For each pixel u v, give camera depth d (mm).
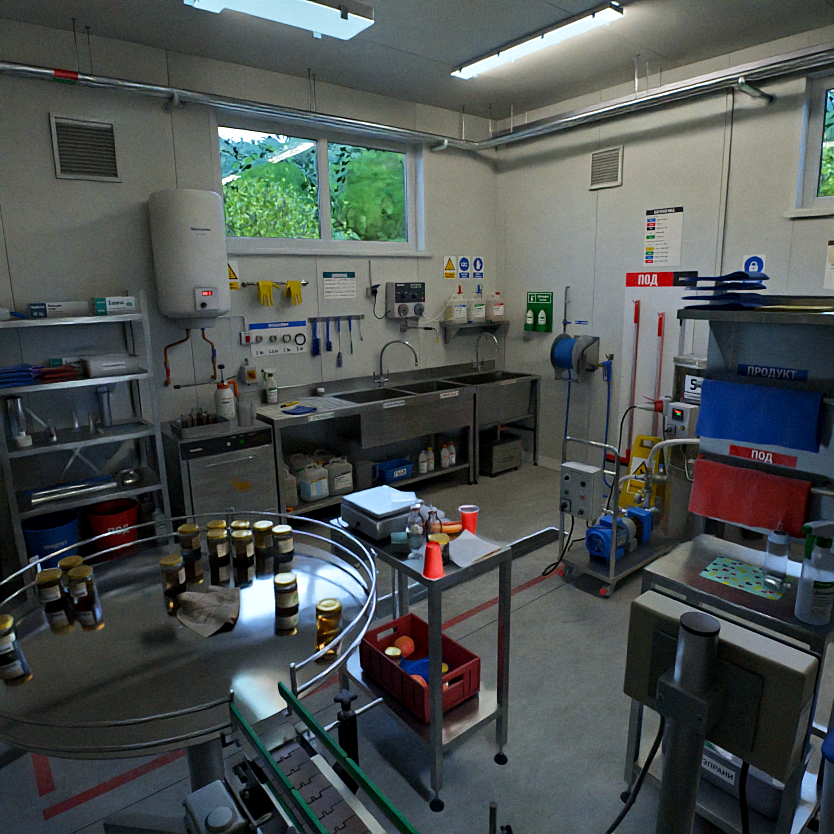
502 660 1987
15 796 1940
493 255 5589
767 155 3657
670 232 4238
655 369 4496
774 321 1492
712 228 4003
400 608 2447
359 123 4249
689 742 600
